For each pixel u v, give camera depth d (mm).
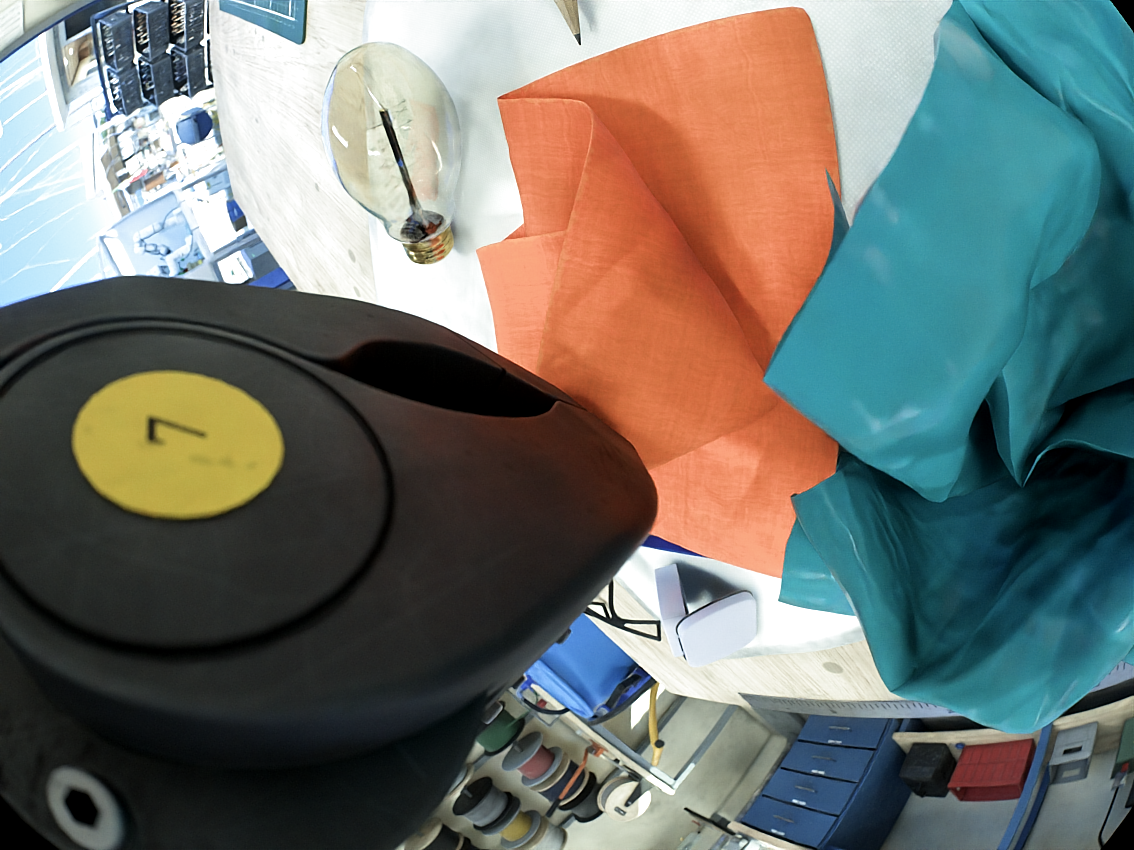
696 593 254
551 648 1047
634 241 112
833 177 83
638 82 102
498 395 87
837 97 69
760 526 156
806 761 1486
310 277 444
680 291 116
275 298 54
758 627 227
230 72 297
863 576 72
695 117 99
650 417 122
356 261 323
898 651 64
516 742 1953
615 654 1084
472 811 1618
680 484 171
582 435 73
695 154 107
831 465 130
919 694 54
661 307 117
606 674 1066
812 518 83
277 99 259
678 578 231
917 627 67
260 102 285
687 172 112
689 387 121
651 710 981
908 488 91
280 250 484
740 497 157
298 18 171
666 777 1714
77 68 2395
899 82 55
